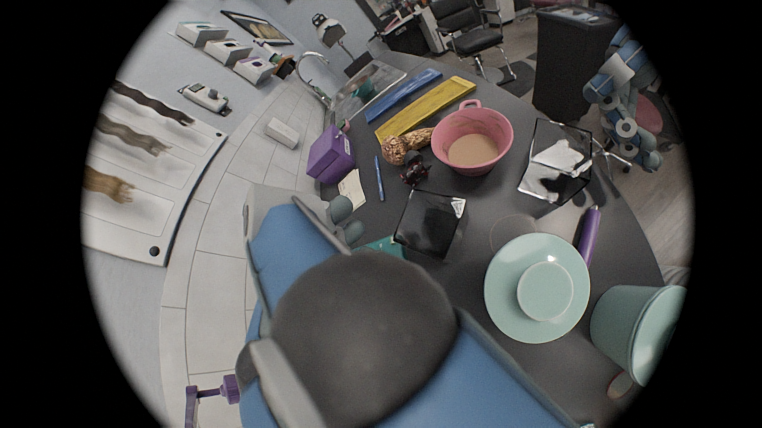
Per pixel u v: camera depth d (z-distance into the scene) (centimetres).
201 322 11.2
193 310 11.0
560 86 46.7
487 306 11.1
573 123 64.4
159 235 9.5
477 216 21.5
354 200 38.1
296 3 81.2
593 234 9.7
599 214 9.6
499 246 18.5
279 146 42.0
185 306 10.2
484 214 20.9
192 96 16.1
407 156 26.6
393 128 37.0
